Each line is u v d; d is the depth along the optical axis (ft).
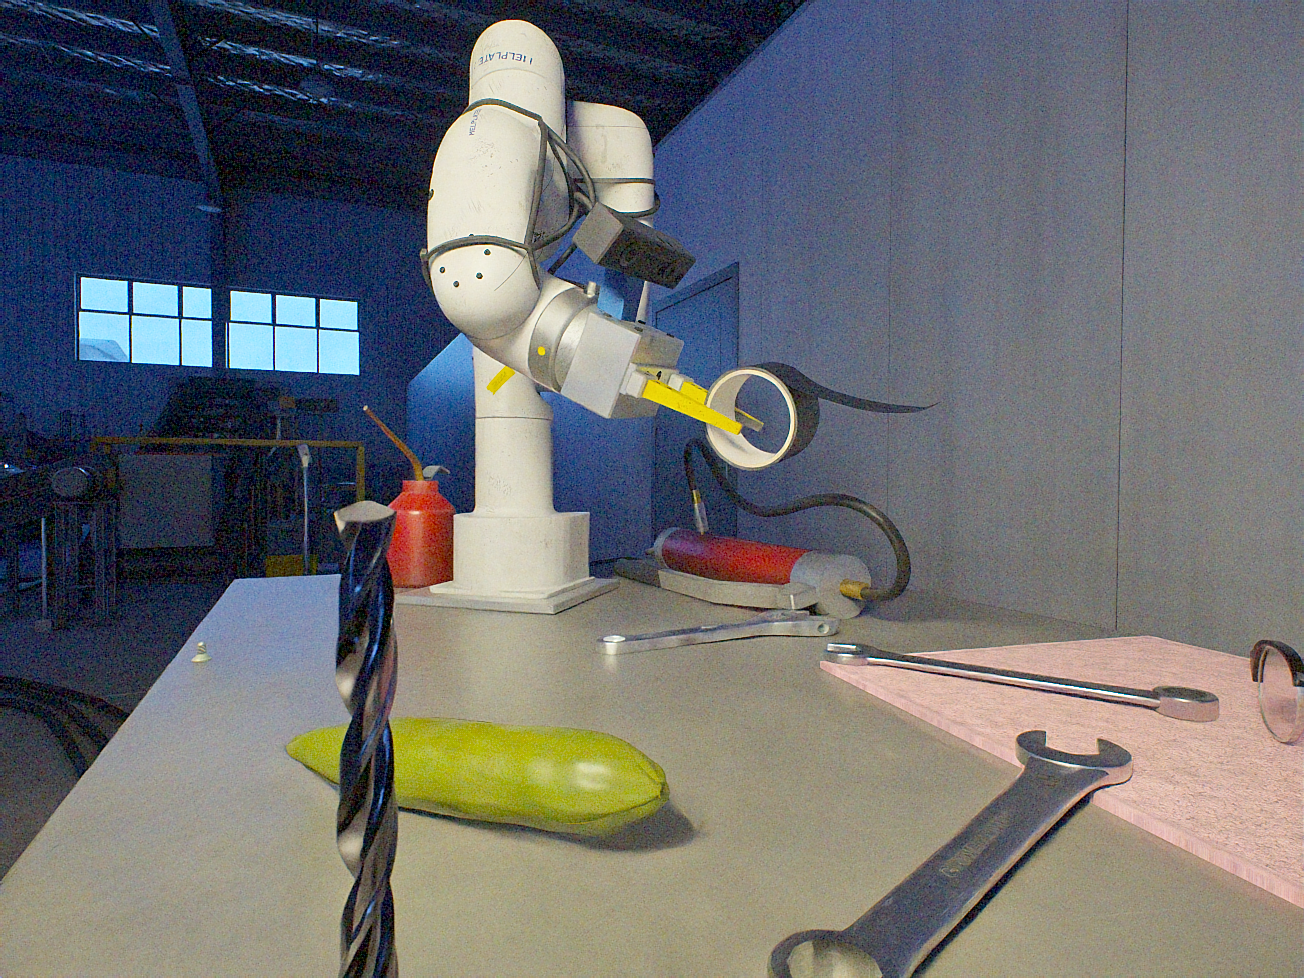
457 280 1.613
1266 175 5.903
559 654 1.720
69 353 54.395
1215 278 6.242
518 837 0.861
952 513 8.845
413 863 0.803
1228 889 0.760
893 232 9.730
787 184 11.920
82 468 14.905
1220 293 6.208
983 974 0.629
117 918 0.702
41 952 0.652
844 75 10.620
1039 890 0.757
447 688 1.448
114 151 54.384
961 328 8.709
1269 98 5.883
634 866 0.799
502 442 2.396
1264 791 0.963
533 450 2.423
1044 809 0.862
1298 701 1.078
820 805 0.947
